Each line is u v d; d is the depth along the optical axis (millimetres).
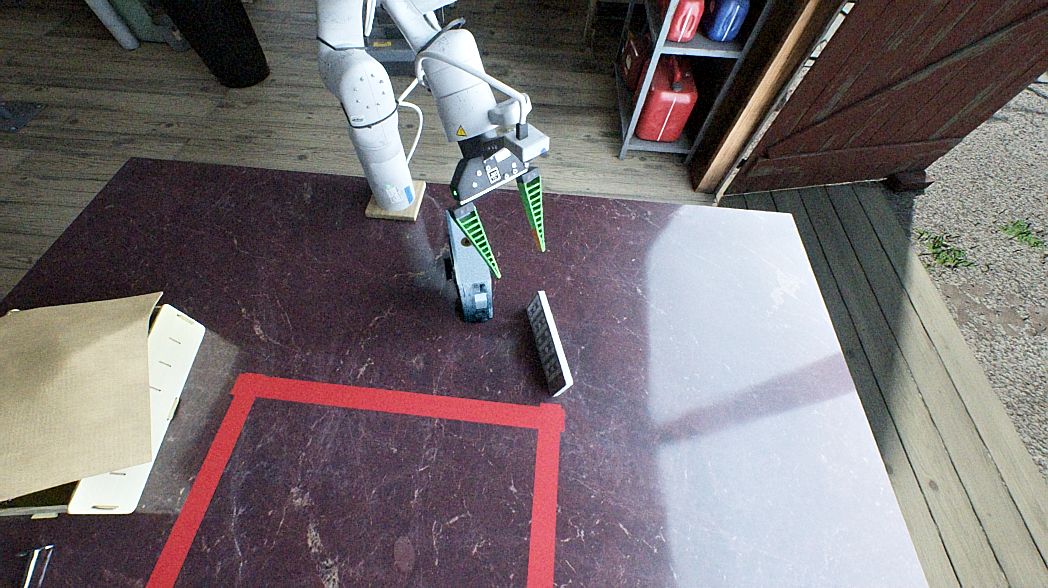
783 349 738
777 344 743
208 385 681
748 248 863
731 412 675
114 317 612
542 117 2379
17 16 2878
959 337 1656
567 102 2463
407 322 752
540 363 714
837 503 605
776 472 627
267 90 2467
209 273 801
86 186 2009
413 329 745
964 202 2077
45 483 493
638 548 570
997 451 1419
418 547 565
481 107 456
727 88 1790
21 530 566
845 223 1979
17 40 2709
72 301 762
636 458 633
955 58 1493
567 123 2354
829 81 1522
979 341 1655
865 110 1652
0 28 2786
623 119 2224
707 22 1700
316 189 930
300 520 580
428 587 541
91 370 558
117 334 589
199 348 716
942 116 1788
